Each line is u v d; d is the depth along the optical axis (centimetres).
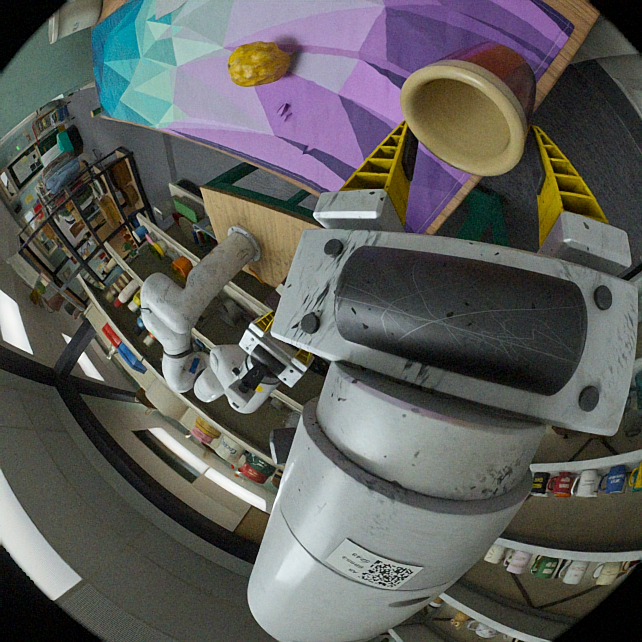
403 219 8.9
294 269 7.6
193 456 311.7
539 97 8.5
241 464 127.5
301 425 5.2
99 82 21.3
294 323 7.1
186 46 15.4
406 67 13.5
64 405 107.2
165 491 122.3
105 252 210.5
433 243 5.5
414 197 25.8
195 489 209.0
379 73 15.3
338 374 5.1
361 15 9.6
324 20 11.1
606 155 25.7
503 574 31.7
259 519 141.1
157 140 136.8
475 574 43.3
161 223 271.0
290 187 126.4
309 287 7.1
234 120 27.1
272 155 30.5
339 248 6.7
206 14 10.1
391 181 7.2
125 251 299.1
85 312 129.6
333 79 17.7
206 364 68.7
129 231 235.5
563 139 36.4
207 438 108.2
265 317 32.9
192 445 360.0
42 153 163.7
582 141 30.8
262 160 32.0
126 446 175.7
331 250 6.8
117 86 23.2
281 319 7.4
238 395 28.7
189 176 159.9
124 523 71.0
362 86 17.3
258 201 47.8
